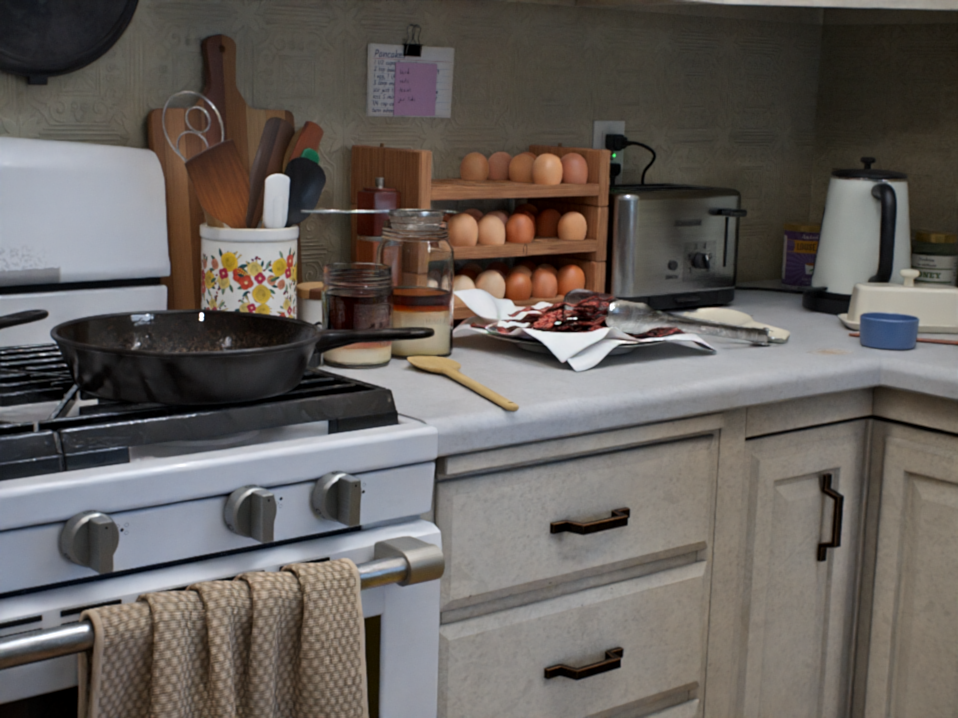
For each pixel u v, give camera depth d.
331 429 1.549
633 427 1.787
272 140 1.985
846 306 2.426
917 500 2.071
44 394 1.530
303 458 1.462
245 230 1.881
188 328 1.692
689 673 1.925
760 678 2.046
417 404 1.667
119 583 1.364
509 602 1.730
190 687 1.325
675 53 2.629
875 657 2.142
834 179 2.458
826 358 2.035
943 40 2.667
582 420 1.717
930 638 2.071
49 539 1.317
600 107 2.538
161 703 1.294
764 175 2.821
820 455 2.055
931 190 2.711
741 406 1.888
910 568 2.090
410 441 1.541
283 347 1.488
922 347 2.148
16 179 1.837
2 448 1.328
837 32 2.835
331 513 1.474
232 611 1.341
